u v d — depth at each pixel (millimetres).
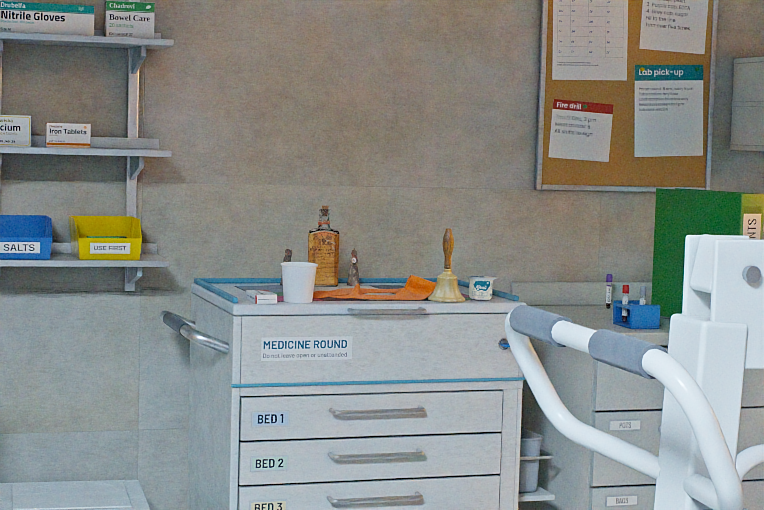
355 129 3815
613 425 3496
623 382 3497
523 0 3916
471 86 3894
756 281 1577
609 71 3986
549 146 3955
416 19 3838
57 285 3634
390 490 3329
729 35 4094
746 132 4037
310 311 3241
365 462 3306
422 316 3325
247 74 3725
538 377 1775
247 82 3726
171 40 3455
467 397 3367
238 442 3223
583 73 3965
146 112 3661
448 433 3572
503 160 3936
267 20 3728
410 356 3324
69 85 3604
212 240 3733
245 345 3208
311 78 3772
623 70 3998
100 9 3610
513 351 1777
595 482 3497
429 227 3893
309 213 3798
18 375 3625
